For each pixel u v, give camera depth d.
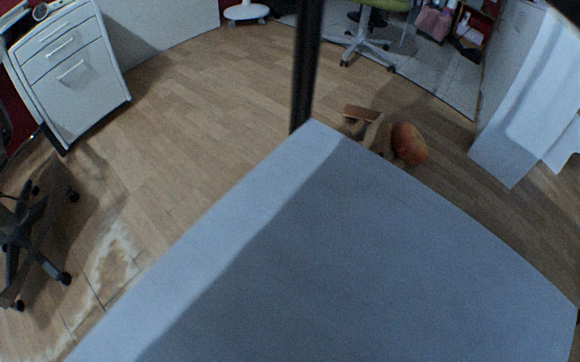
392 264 0.464
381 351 0.364
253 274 0.449
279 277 0.448
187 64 1.299
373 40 1.374
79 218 0.720
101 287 0.594
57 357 0.408
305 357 0.362
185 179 0.843
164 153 0.908
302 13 0.438
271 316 0.405
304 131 0.664
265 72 1.239
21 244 0.517
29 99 0.591
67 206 0.742
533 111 0.606
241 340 0.376
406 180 0.586
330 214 0.527
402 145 0.831
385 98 1.160
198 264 0.453
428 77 1.347
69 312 0.518
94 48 0.714
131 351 0.333
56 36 0.532
